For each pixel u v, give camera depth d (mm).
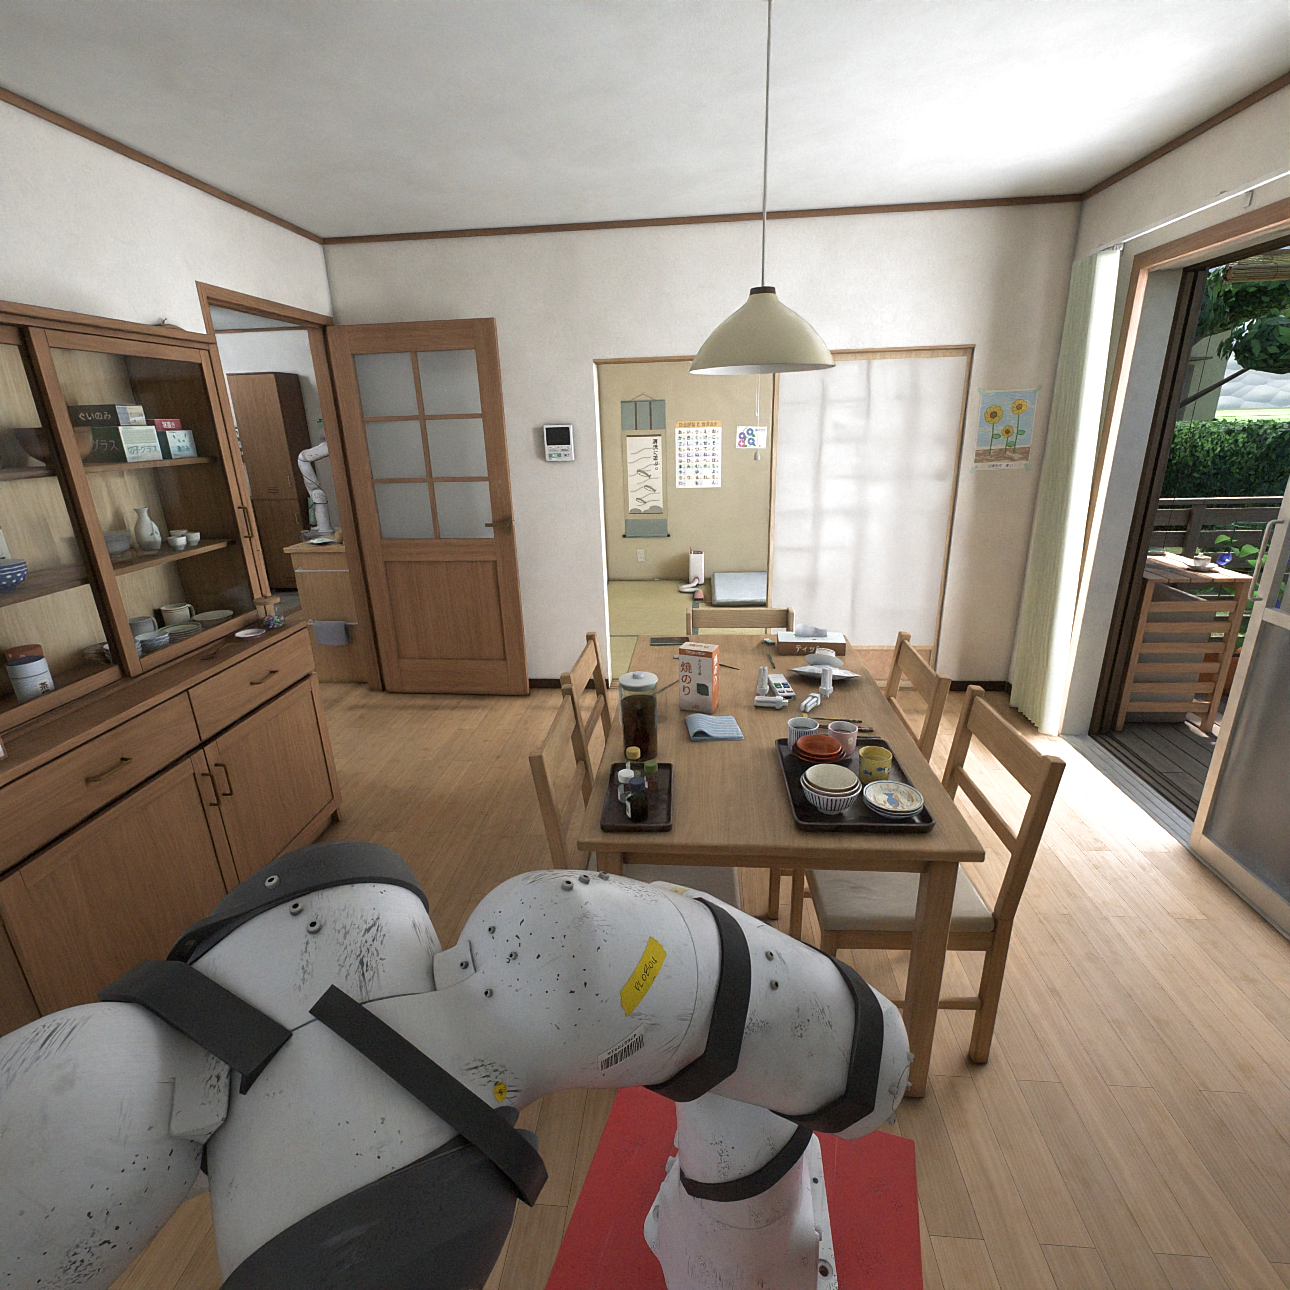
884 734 1871
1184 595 3420
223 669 2149
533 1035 297
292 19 1633
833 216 3289
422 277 3540
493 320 3446
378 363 3602
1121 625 3249
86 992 1675
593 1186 708
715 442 6496
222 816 2140
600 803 1577
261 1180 243
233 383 6317
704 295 3451
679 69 1924
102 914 1719
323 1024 275
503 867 2543
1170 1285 1279
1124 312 2858
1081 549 3079
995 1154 1513
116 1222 226
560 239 3426
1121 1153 1507
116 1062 246
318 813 2678
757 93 2081
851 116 2263
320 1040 270
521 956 307
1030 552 3692
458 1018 300
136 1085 245
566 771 3226
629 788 1471
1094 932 2141
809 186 2947
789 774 1666
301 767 2570
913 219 3264
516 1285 1309
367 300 3600
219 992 283
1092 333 2852
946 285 3342
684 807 1550
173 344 2124
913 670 2157
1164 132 2478
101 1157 227
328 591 4247
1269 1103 1604
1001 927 1582
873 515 3757
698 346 3531
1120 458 2989
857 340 3456
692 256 3398
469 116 2177
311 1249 227
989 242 3267
